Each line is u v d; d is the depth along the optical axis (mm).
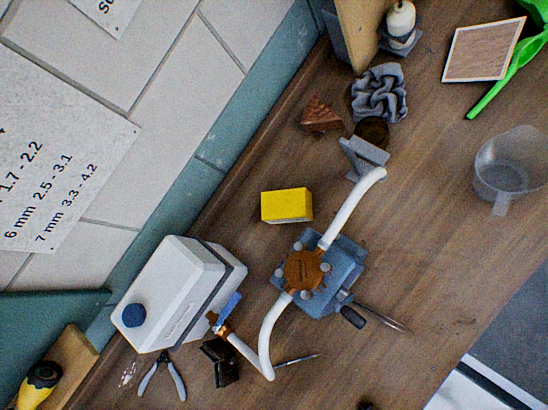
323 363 928
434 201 902
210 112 872
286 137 1078
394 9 873
